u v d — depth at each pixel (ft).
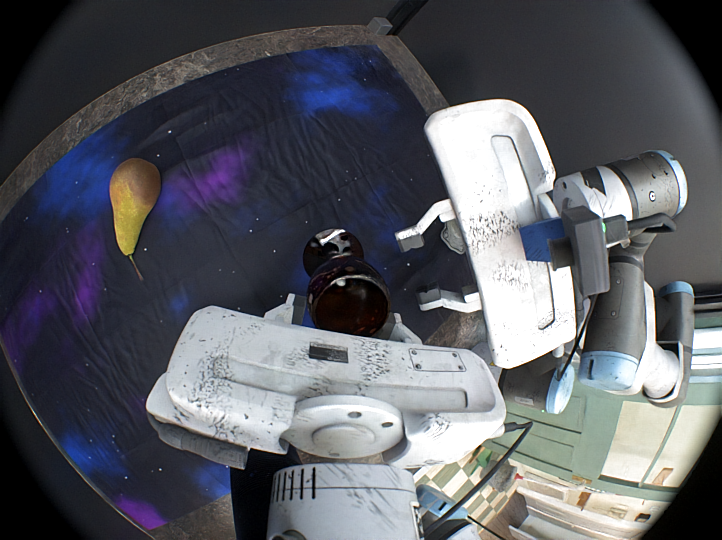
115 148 0.758
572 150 1.176
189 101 0.929
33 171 0.482
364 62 1.409
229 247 1.000
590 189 0.396
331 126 1.258
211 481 0.811
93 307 0.692
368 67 1.418
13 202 0.404
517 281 0.516
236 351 0.403
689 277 0.671
